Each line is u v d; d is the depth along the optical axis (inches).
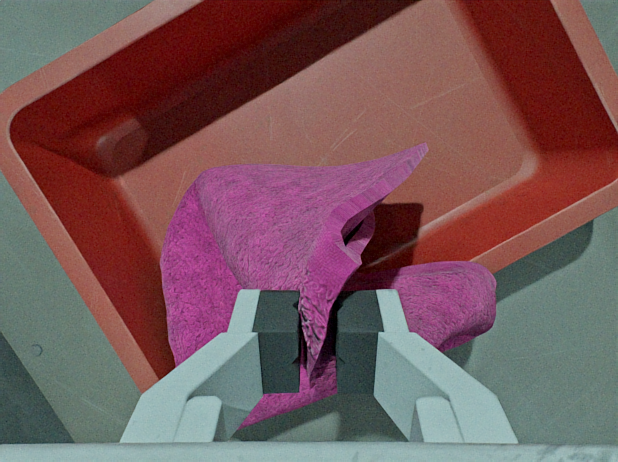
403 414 3.35
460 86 9.88
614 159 8.01
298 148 10.00
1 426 9.29
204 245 9.14
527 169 9.98
